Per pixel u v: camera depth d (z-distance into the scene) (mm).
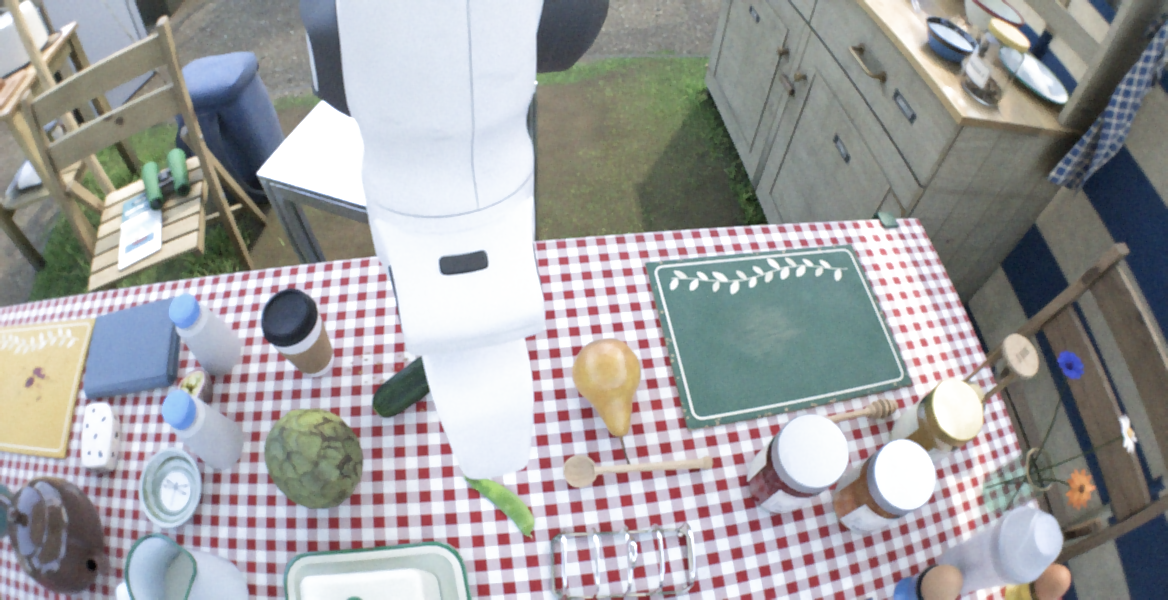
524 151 271
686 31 2399
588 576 519
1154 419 591
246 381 600
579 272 715
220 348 578
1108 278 702
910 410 576
